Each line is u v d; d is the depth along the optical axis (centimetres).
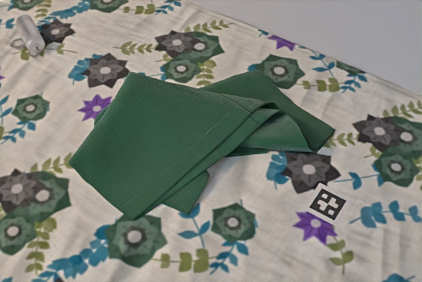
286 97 70.8
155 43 79.0
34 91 72.5
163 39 79.6
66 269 54.9
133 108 64.5
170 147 63.2
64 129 67.8
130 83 65.6
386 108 70.1
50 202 60.5
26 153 65.2
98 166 61.7
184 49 78.0
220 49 78.0
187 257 55.9
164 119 64.5
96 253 56.2
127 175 62.1
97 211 59.7
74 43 79.2
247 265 55.3
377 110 69.8
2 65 76.1
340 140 66.4
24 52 78.0
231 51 77.7
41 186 61.9
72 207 60.0
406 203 60.1
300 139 63.2
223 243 57.0
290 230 58.0
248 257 55.9
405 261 55.3
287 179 62.5
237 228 58.2
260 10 78.6
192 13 83.8
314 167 63.7
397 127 67.8
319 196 60.9
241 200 60.6
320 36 75.3
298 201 60.5
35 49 76.8
